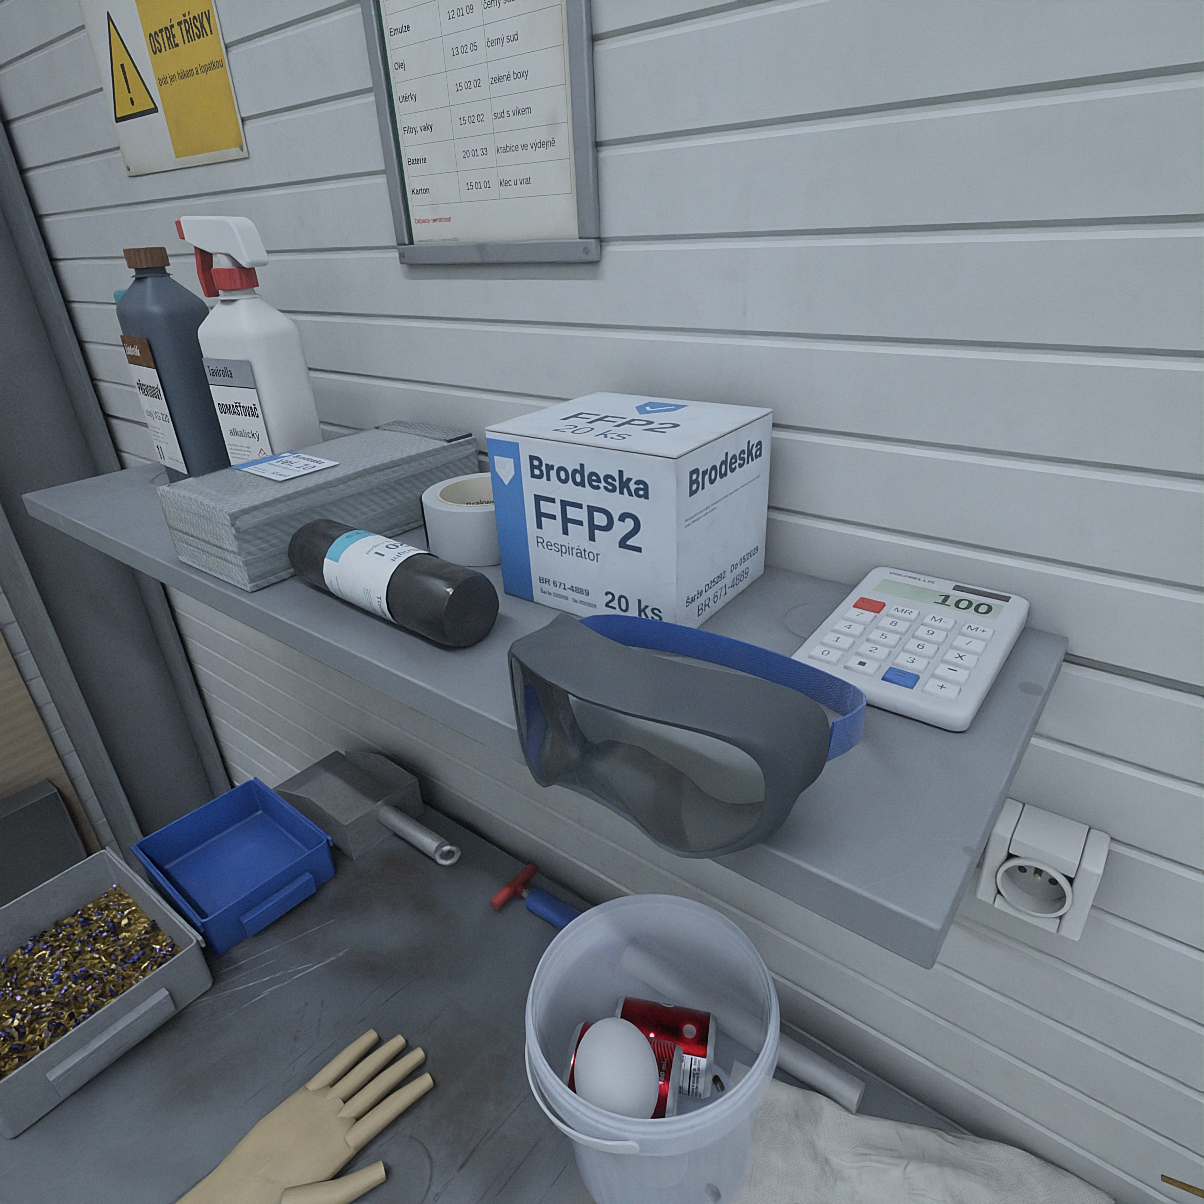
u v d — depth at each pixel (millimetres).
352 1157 656
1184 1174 567
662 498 439
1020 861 502
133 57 852
